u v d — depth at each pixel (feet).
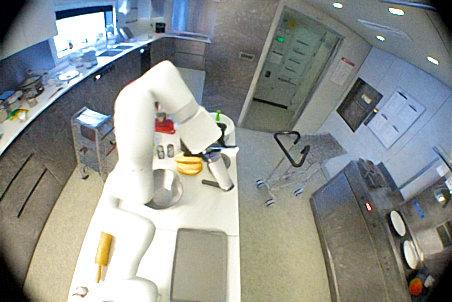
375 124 5.211
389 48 3.745
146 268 1.762
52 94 3.238
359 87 6.459
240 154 7.712
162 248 2.036
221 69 6.688
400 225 2.963
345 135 7.003
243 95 7.705
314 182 7.583
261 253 4.689
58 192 3.877
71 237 3.265
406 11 1.223
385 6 1.570
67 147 4.230
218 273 1.973
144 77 0.903
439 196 1.863
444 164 1.740
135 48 7.579
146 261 1.831
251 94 7.656
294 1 4.354
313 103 7.900
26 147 2.429
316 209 5.956
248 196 6.191
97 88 5.487
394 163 4.192
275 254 4.735
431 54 1.696
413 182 3.311
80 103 4.575
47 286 1.949
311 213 6.221
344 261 3.893
